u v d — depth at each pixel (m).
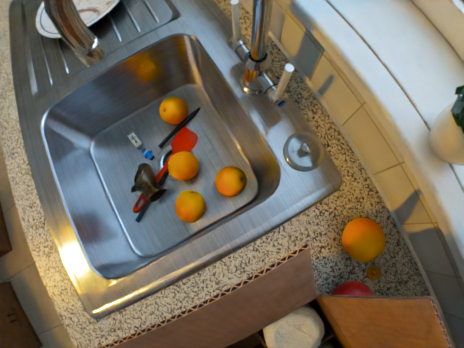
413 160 0.254
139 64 0.505
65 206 0.417
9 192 1.356
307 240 0.400
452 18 0.251
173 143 0.615
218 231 0.403
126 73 0.507
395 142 0.269
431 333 0.127
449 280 0.314
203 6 0.493
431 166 0.247
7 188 1.361
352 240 0.348
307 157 0.415
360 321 0.192
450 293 0.320
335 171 0.417
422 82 0.267
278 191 0.414
